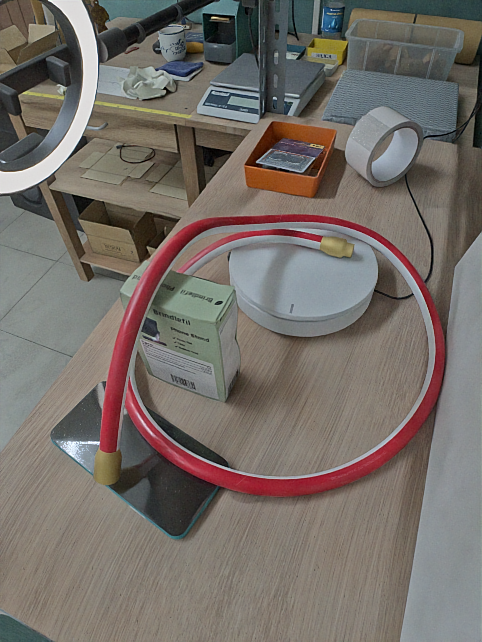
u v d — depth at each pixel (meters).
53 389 0.407
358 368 0.413
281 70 0.702
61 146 0.451
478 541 0.238
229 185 0.615
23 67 0.376
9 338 1.620
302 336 0.429
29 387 1.479
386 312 0.456
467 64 1.191
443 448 0.334
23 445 0.372
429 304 0.434
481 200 0.578
